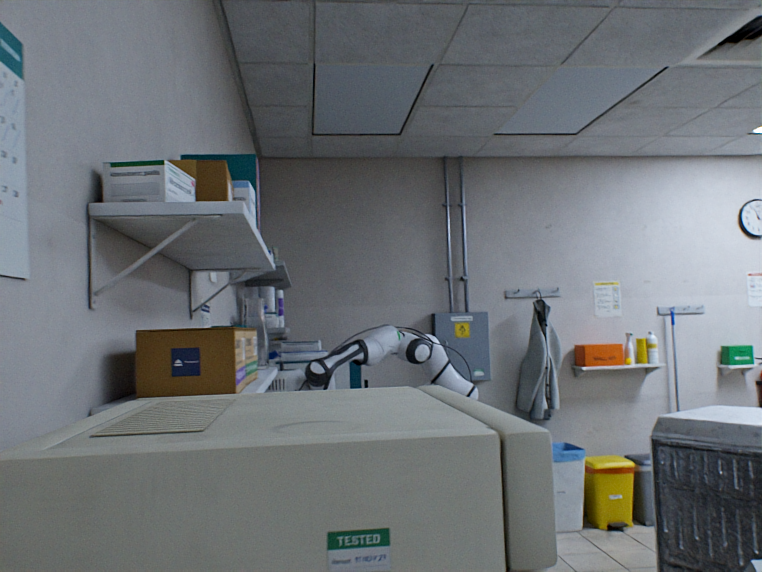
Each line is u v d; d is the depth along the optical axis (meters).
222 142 2.766
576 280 5.101
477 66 3.296
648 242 5.182
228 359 1.083
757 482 2.886
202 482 0.471
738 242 5.264
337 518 0.480
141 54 1.392
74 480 0.462
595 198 5.157
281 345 3.744
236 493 0.473
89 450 0.473
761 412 3.308
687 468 3.139
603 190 5.168
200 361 1.077
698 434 3.097
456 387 2.728
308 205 4.913
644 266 5.167
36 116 0.831
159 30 1.578
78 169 0.981
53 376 0.863
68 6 0.958
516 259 5.060
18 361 0.760
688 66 3.404
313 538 0.477
